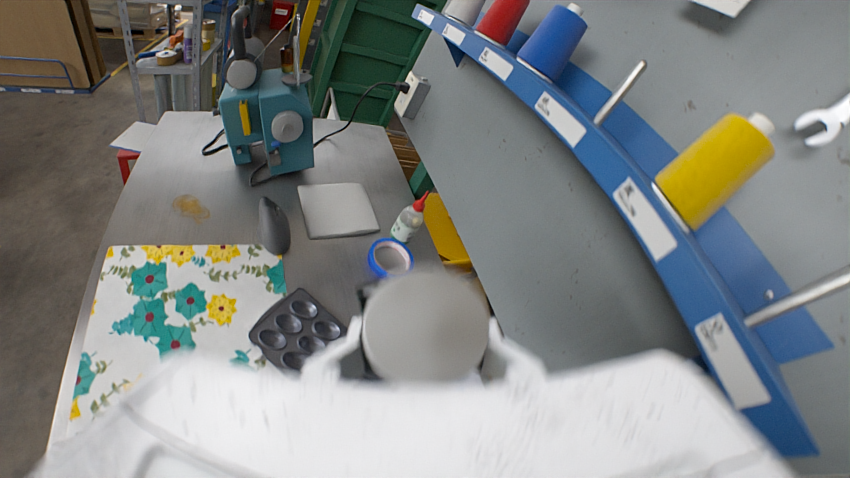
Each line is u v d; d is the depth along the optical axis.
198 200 0.476
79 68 1.169
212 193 0.503
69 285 0.714
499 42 0.374
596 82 0.310
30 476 0.334
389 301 0.084
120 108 1.400
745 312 0.158
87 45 1.146
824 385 0.094
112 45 1.801
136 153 0.823
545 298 0.417
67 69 1.120
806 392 0.104
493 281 0.524
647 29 0.226
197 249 0.419
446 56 0.630
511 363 0.092
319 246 0.548
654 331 0.252
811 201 0.113
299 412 0.062
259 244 0.490
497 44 0.377
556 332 0.392
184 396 0.058
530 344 0.436
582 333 0.350
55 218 0.802
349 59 1.623
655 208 0.162
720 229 0.186
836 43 0.082
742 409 0.091
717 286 0.121
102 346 0.242
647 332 0.260
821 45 0.090
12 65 0.873
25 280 0.604
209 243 0.439
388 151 0.854
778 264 0.136
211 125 0.616
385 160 0.818
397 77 1.857
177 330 0.323
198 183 0.499
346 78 1.739
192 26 0.883
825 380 0.094
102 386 0.215
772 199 0.140
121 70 1.639
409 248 0.643
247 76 0.416
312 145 0.577
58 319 0.624
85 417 0.183
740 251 0.167
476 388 0.072
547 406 0.061
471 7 0.415
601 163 0.204
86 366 0.215
